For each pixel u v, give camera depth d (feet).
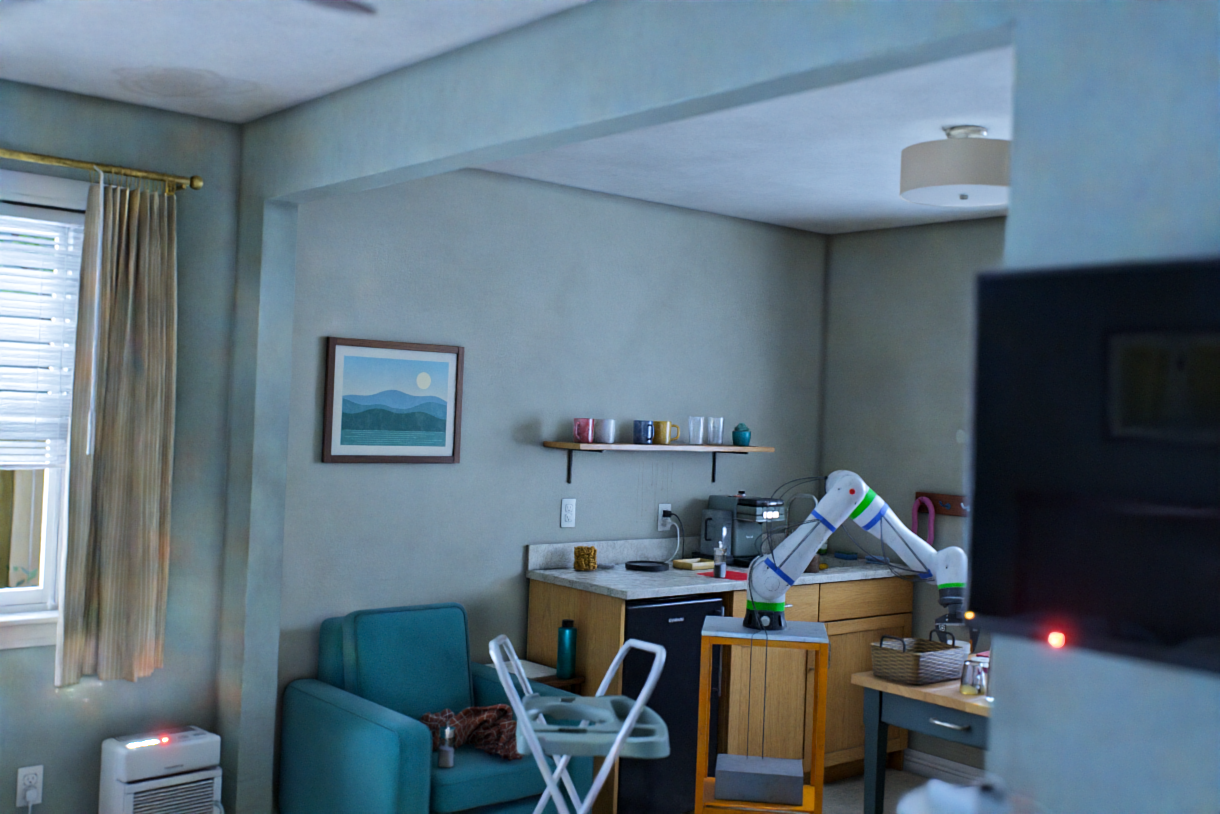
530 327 16.183
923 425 18.411
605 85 8.845
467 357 15.566
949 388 18.092
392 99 11.136
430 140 10.619
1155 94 5.777
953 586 13.854
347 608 14.560
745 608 16.045
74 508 12.094
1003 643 6.265
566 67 9.201
